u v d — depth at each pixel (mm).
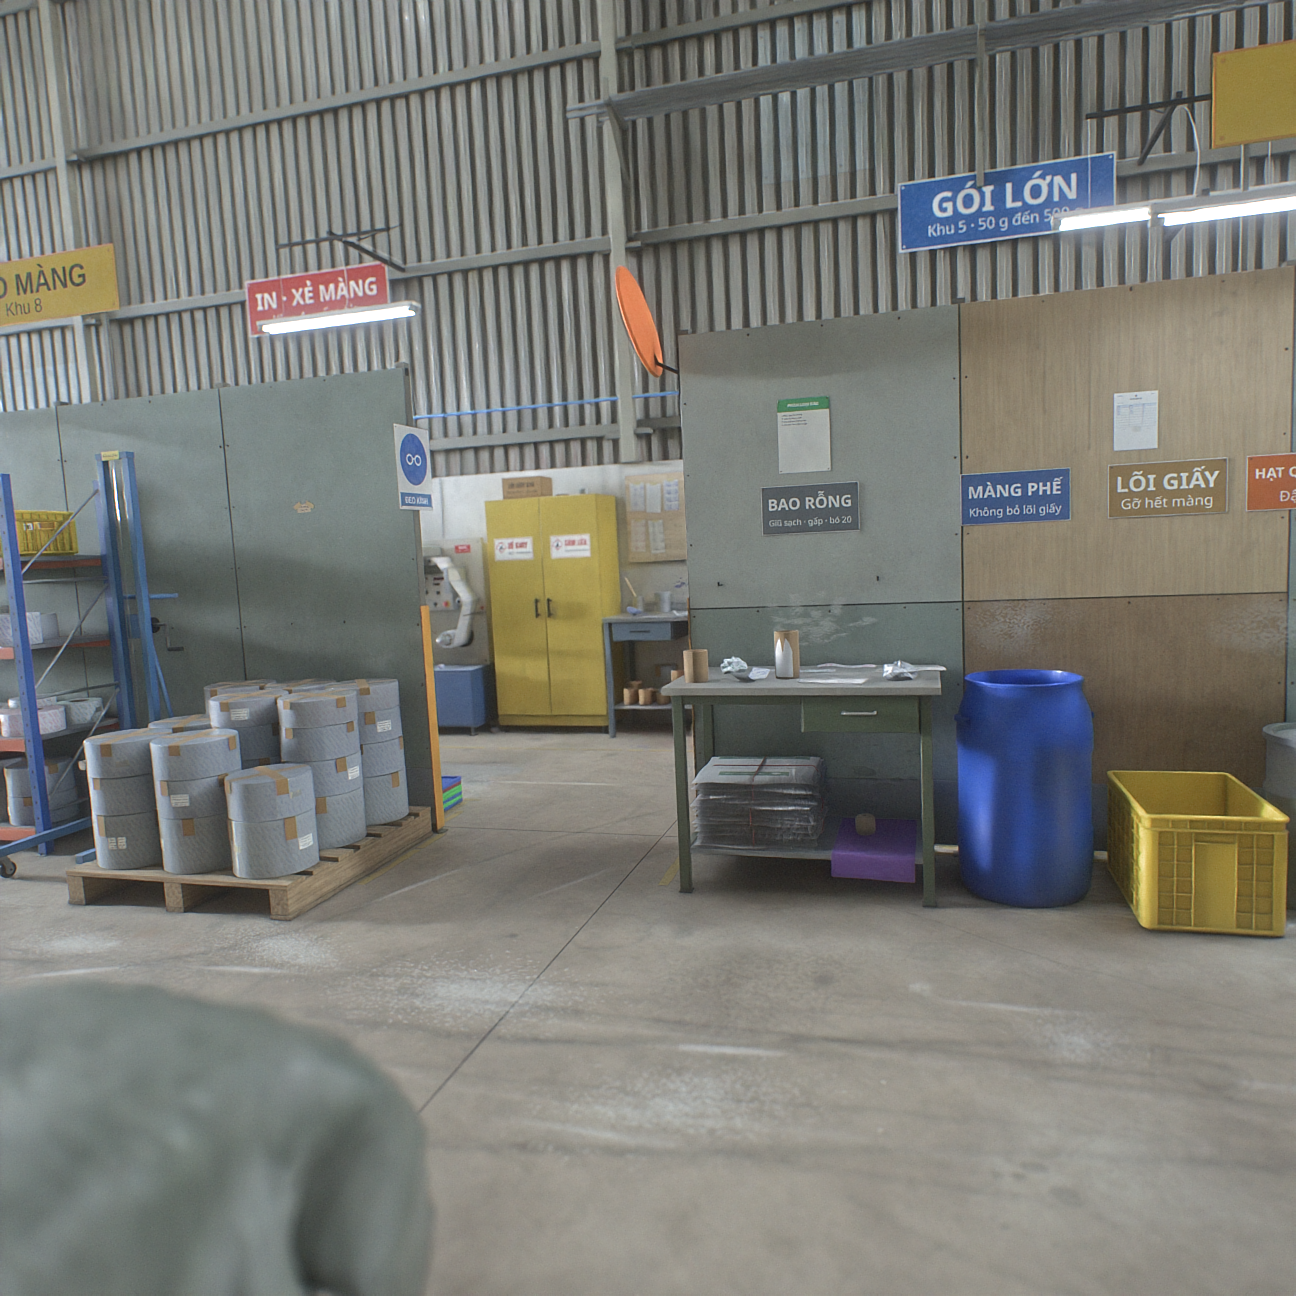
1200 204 2949
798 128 6432
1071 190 5963
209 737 3737
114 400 4763
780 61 6410
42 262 4814
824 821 3853
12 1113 899
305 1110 1046
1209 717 3534
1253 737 3500
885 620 3824
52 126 7959
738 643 4006
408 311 6286
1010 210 6073
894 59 5993
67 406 4849
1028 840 3258
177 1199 883
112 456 4432
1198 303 3390
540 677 6851
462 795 5062
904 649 3816
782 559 3913
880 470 3763
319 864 3705
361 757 4175
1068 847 3254
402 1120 1135
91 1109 894
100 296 4738
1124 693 3606
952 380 3649
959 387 3649
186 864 3659
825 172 6411
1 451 5004
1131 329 3459
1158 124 5314
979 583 3707
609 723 6608
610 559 6864
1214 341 3389
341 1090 1073
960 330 3622
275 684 4395
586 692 6764
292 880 3533
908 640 3808
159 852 3817
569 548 6673
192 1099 948
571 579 6696
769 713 4003
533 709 6896
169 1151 895
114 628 4872
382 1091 1109
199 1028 1058
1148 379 3462
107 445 4807
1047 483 3594
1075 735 3226
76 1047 1004
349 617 4525
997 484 3644
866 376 3737
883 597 3816
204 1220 923
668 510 6897
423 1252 1184
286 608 4618
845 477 3804
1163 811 3548
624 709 7121
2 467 5015
